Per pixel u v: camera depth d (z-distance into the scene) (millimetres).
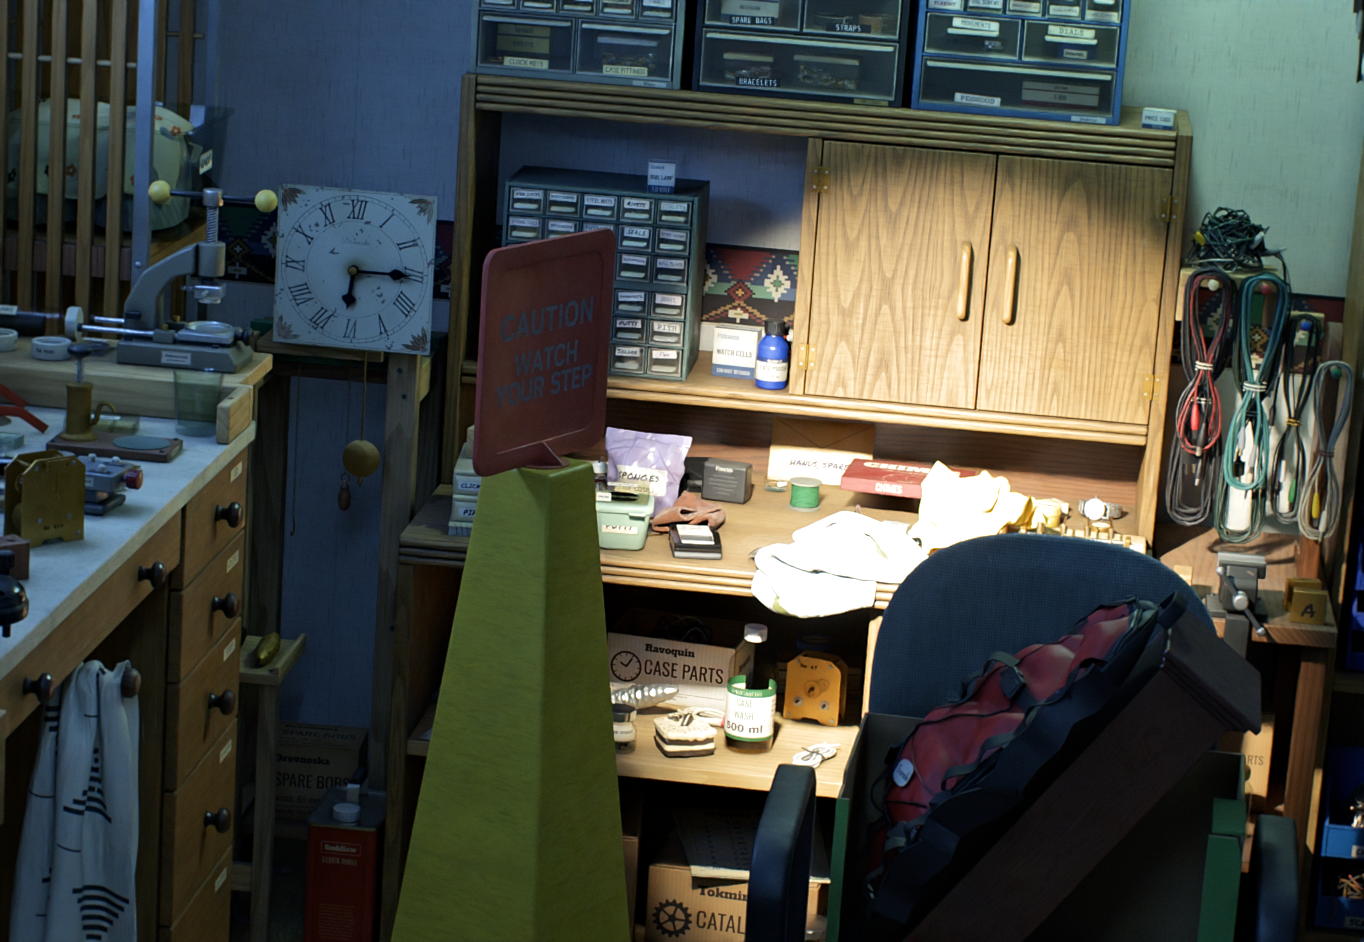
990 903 3882
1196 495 5513
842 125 5146
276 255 5097
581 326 4005
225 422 4487
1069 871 3859
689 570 4975
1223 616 4965
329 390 5638
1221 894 3785
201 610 4451
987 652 4096
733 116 5161
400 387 5159
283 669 5119
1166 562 5247
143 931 4441
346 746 5387
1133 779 3825
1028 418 5212
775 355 5254
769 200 5486
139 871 4423
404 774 5103
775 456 5508
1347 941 5303
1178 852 4074
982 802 3792
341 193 5065
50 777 3979
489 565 3973
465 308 5290
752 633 5110
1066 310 5169
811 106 5144
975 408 5238
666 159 5491
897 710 4113
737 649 5317
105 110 5072
